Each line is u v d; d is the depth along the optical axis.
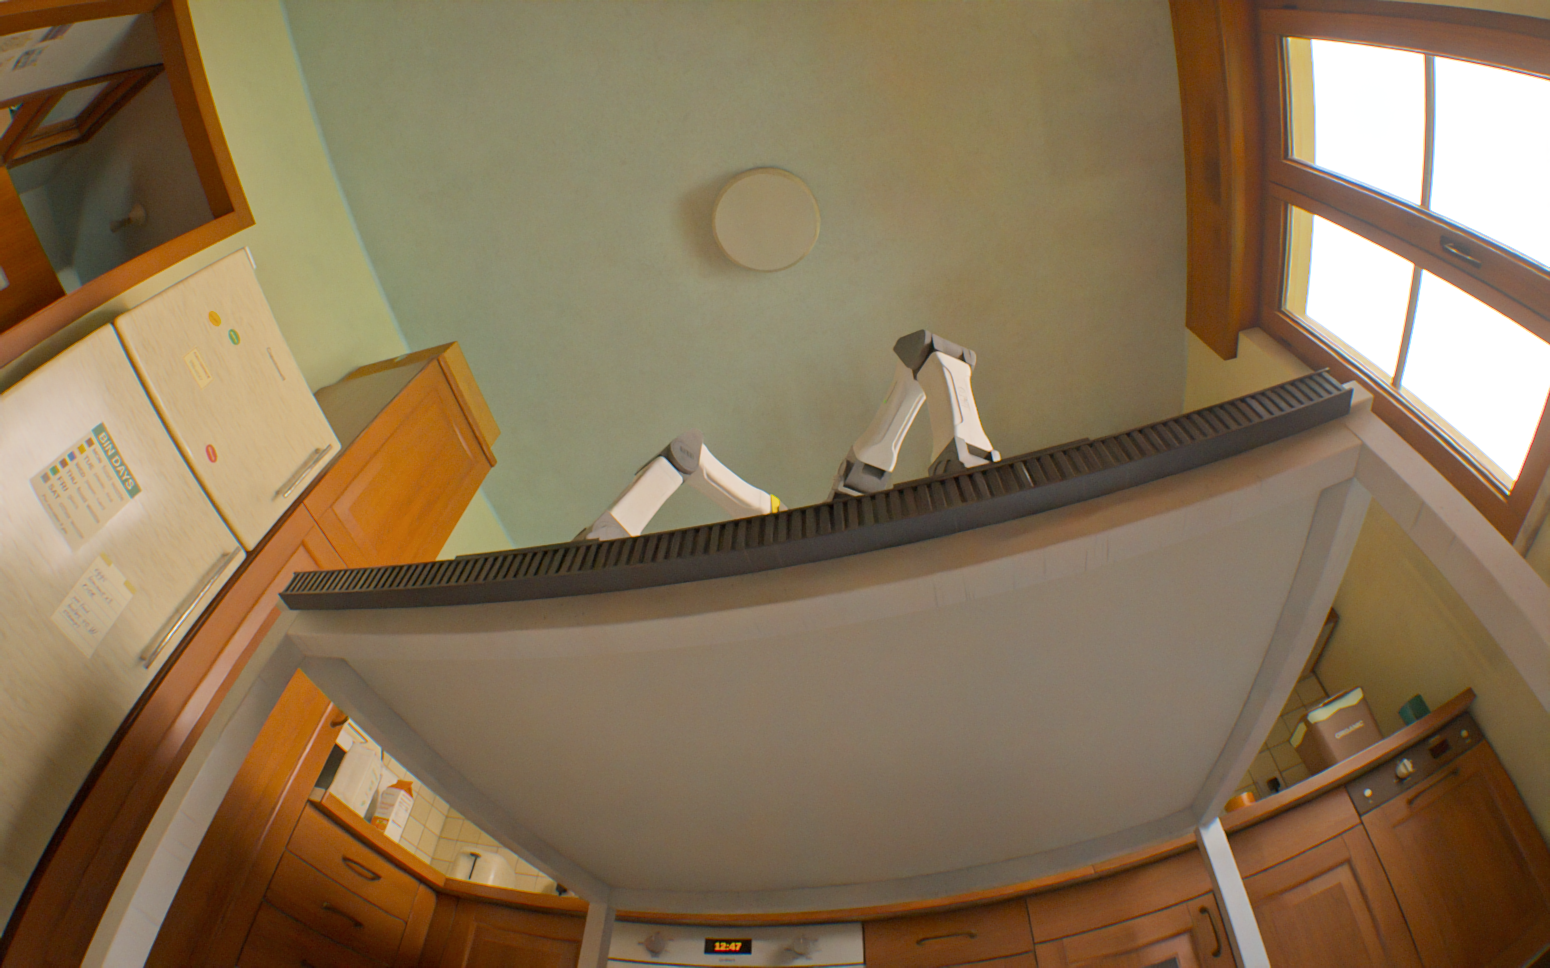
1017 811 0.825
